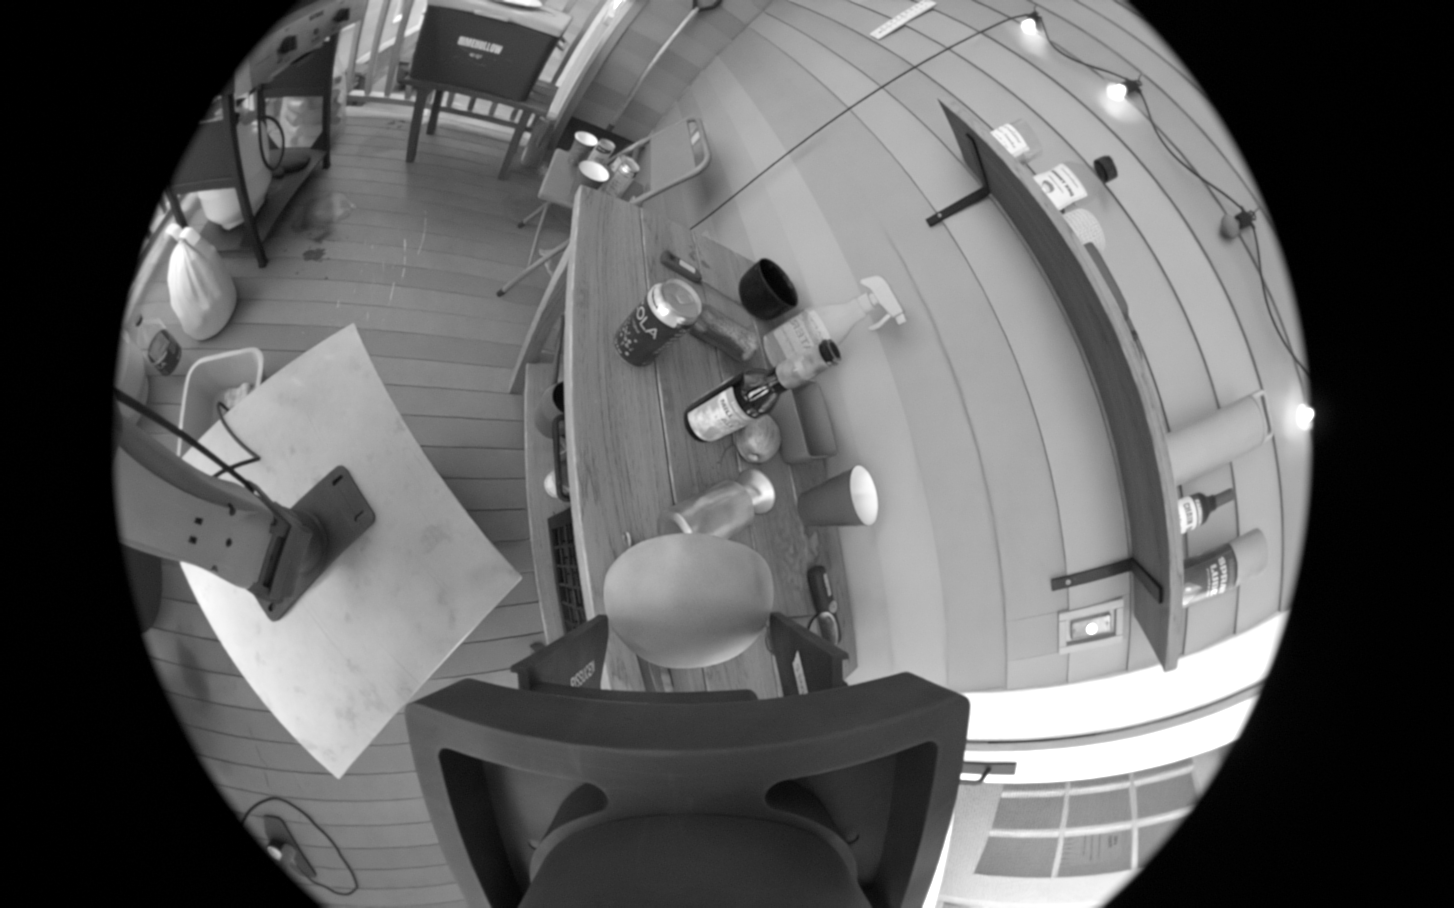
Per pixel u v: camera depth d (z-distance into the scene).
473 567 0.316
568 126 1.208
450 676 0.647
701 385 0.525
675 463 0.450
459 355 0.932
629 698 0.062
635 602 0.108
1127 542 0.258
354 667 0.184
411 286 0.842
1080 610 0.298
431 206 0.918
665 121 1.388
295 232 0.494
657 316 0.362
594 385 0.404
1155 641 0.139
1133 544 0.241
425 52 0.433
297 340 0.532
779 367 0.372
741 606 0.112
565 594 0.764
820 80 0.660
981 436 0.468
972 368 0.480
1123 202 0.207
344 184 0.630
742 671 0.413
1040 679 0.326
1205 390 0.149
